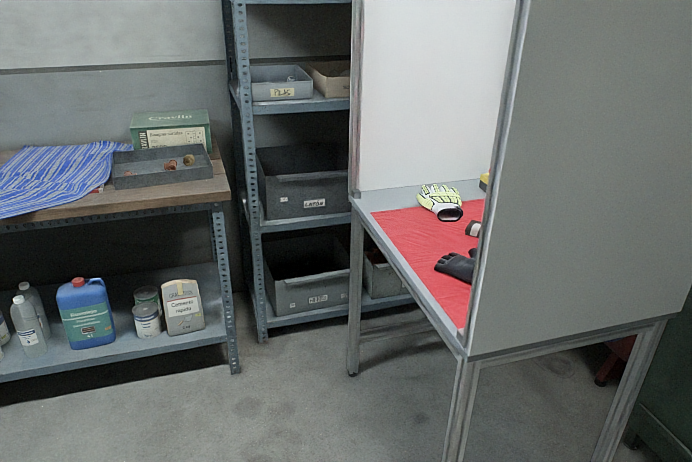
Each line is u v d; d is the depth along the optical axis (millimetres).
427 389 2238
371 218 1735
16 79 2053
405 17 1670
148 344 2123
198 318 2168
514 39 864
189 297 2116
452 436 1325
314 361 2373
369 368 2342
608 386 2273
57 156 2096
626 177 1050
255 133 2445
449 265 1439
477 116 1918
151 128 2055
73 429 2016
